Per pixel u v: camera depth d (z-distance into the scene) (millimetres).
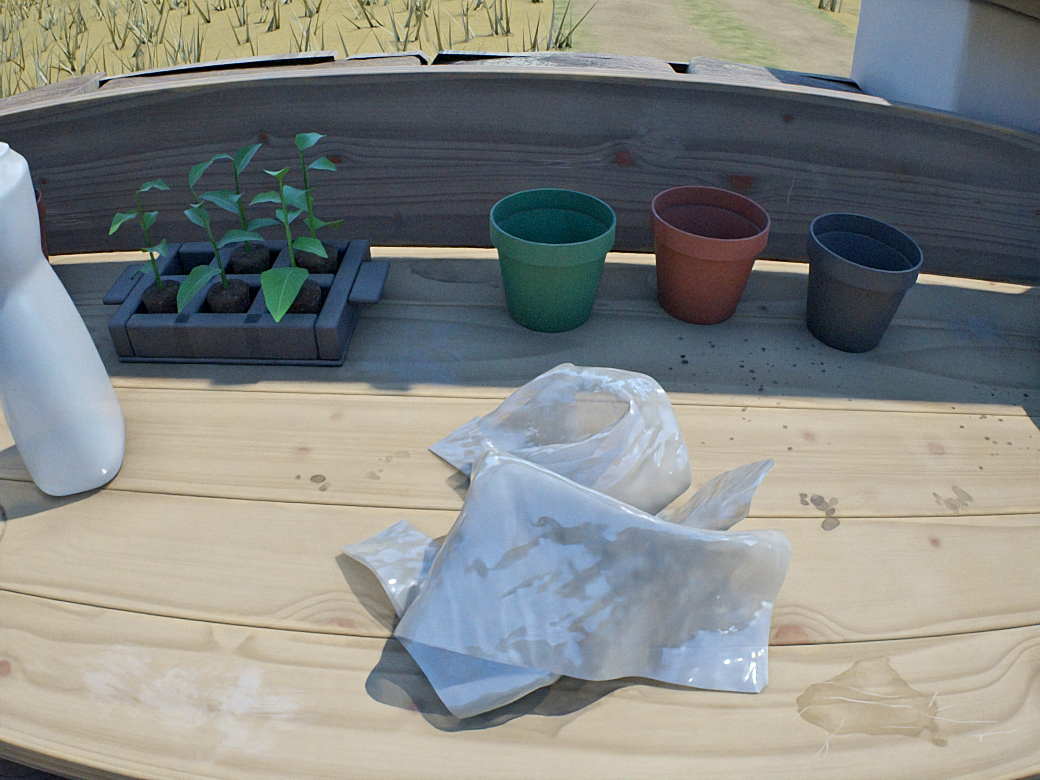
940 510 487
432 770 359
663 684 396
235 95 700
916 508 489
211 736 365
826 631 418
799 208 757
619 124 712
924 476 512
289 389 581
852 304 586
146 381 588
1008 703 368
